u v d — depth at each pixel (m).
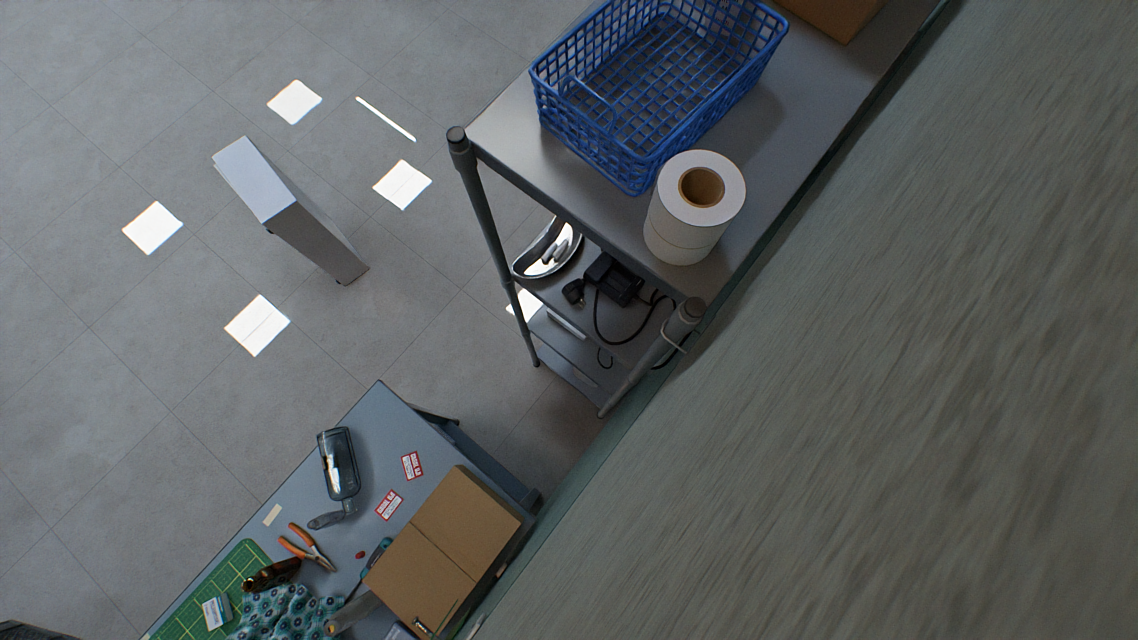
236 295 2.096
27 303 2.093
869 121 0.674
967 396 0.086
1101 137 0.106
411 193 2.235
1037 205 0.110
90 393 1.976
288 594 1.032
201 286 2.109
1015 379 0.078
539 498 1.843
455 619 1.025
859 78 0.595
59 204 2.234
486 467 1.697
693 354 0.614
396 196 2.231
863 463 0.101
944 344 0.105
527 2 2.567
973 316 0.102
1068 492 0.058
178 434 1.925
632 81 0.597
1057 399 0.068
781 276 0.395
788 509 0.116
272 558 1.062
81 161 2.302
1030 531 0.059
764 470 0.145
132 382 1.988
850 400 0.126
